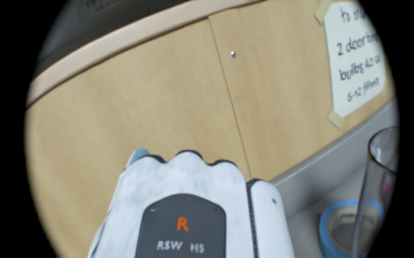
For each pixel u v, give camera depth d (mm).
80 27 3003
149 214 55
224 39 212
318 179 298
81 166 207
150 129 220
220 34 209
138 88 204
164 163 84
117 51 184
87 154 206
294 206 298
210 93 229
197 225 53
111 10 3054
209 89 227
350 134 301
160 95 213
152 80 206
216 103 234
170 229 50
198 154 89
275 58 240
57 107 182
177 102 220
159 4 3637
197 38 207
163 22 188
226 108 240
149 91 208
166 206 58
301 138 291
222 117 242
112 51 181
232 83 229
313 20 241
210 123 240
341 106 297
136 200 60
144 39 188
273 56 239
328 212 249
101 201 226
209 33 209
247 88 237
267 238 53
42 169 192
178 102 221
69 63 171
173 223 52
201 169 78
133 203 59
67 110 186
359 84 298
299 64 253
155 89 209
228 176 75
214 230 52
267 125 265
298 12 231
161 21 187
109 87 194
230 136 253
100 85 191
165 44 199
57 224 215
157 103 214
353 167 323
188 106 225
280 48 238
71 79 180
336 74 275
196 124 235
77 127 195
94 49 175
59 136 191
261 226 57
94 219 230
